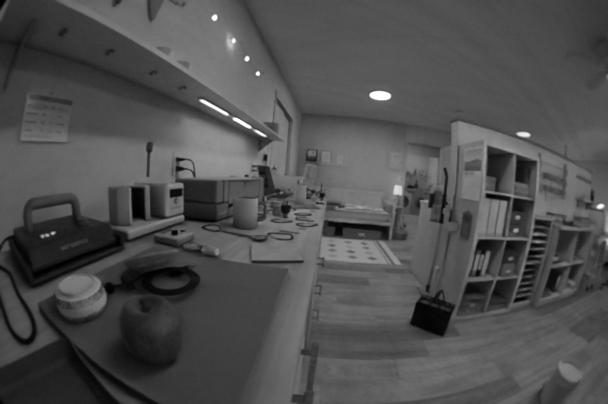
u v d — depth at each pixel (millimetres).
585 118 1152
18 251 144
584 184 1432
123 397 91
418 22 1282
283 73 2717
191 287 262
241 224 679
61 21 125
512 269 1409
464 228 1528
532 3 452
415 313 1495
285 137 3695
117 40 305
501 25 871
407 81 2495
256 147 2142
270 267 397
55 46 181
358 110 4177
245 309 258
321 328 1499
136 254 354
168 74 578
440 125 4171
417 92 2777
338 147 4855
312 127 4855
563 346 654
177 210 638
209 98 882
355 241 3845
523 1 498
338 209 4125
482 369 875
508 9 667
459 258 1566
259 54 1812
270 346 211
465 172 1569
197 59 948
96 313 155
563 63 733
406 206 7491
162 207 585
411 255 3219
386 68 2261
